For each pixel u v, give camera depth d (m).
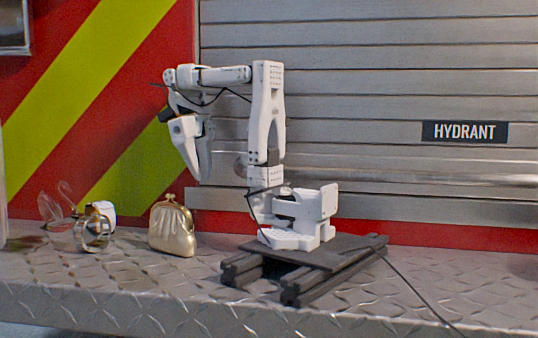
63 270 0.629
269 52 0.789
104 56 0.823
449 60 0.733
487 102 0.725
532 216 0.715
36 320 0.591
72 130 0.856
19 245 0.733
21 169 0.889
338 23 0.760
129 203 0.853
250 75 0.639
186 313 0.546
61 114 0.856
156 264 0.656
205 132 0.730
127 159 0.842
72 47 0.833
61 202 0.882
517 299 0.550
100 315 0.571
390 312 0.512
